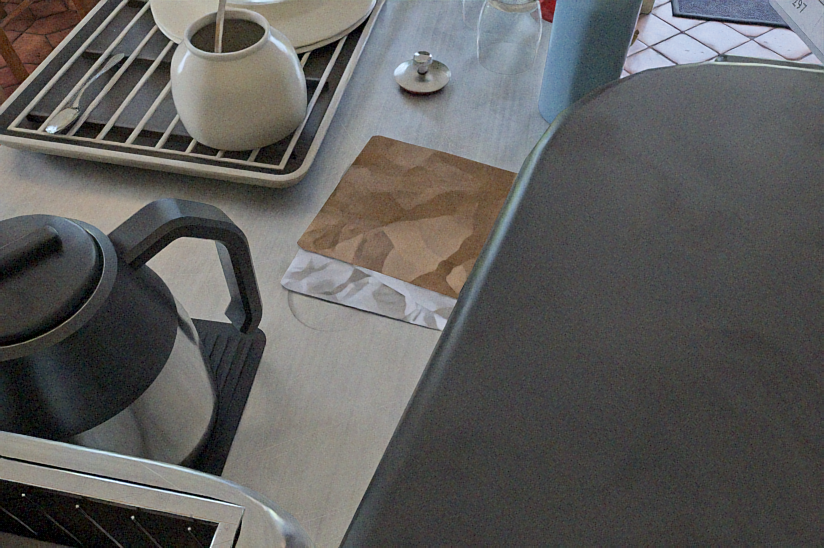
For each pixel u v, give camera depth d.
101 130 0.639
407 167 0.624
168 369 0.373
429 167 0.624
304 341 0.508
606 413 0.103
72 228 0.344
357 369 0.493
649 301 0.116
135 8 0.782
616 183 0.134
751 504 0.094
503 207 0.134
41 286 0.319
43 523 0.295
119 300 0.340
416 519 0.092
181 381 0.385
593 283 0.118
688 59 2.244
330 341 0.508
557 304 0.115
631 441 0.100
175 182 0.615
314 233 0.571
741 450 0.099
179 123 0.651
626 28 0.577
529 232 0.126
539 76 0.719
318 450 0.453
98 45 0.734
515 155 0.640
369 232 0.572
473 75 0.719
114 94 0.679
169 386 0.375
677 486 0.095
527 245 0.124
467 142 0.651
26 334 0.311
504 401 0.104
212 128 0.579
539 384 0.106
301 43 0.692
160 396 0.370
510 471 0.097
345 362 0.497
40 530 0.307
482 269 0.121
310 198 0.603
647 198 0.131
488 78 0.716
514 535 0.091
